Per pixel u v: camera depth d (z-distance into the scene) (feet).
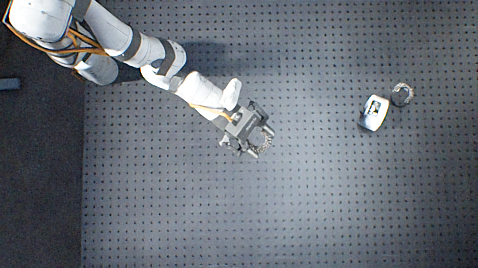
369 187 4.688
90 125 4.768
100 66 4.329
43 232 7.406
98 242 4.625
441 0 4.926
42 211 7.446
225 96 3.541
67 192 7.482
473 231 4.635
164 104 4.794
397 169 4.710
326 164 4.717
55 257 7.358
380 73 4.831
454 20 4.899
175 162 4.721
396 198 4.675
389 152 4.731
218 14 4.910
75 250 7.371
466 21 4.898
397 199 4.674
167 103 4.795
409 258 4.603
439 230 4.636
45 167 7.531
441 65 4.841
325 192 4.683
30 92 7.681
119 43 2.945
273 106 4.790
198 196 4.679
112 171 4.710
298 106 4.790
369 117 4.472
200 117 4.777
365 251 4.612
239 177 4.702
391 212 4.658
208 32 4.886
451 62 4.844
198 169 4.712
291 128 4.762
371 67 4.839
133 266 4.597
